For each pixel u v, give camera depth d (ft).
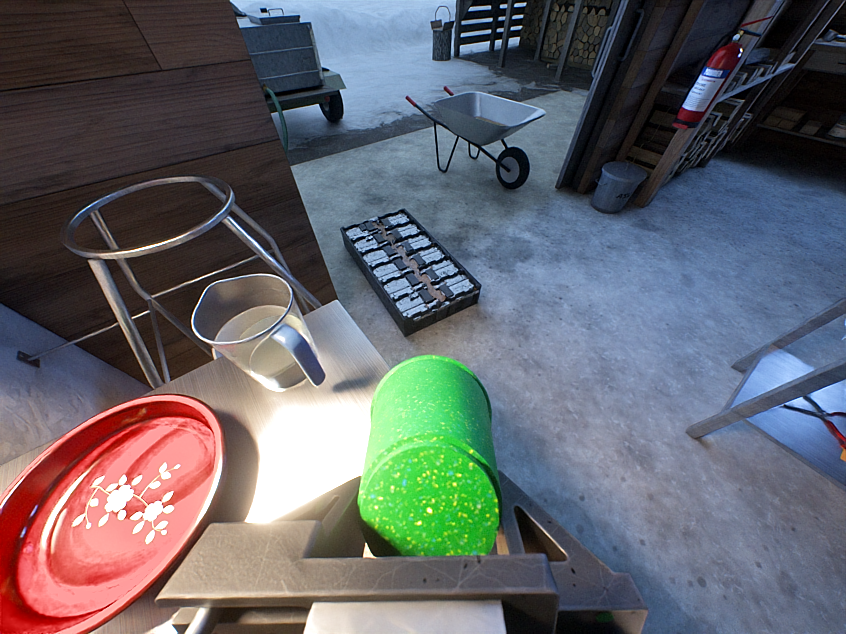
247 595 0.199
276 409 1.411
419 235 6.401
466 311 5.594
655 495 3.660
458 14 19.172
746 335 5.234
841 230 7.294
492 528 0.303
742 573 3.192
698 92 5.749
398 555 0.304
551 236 7.132
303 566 0.213
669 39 6.203
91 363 3.083
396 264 5.729
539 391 4.549
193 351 3.888
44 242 2.417
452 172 9.315
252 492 1.189
